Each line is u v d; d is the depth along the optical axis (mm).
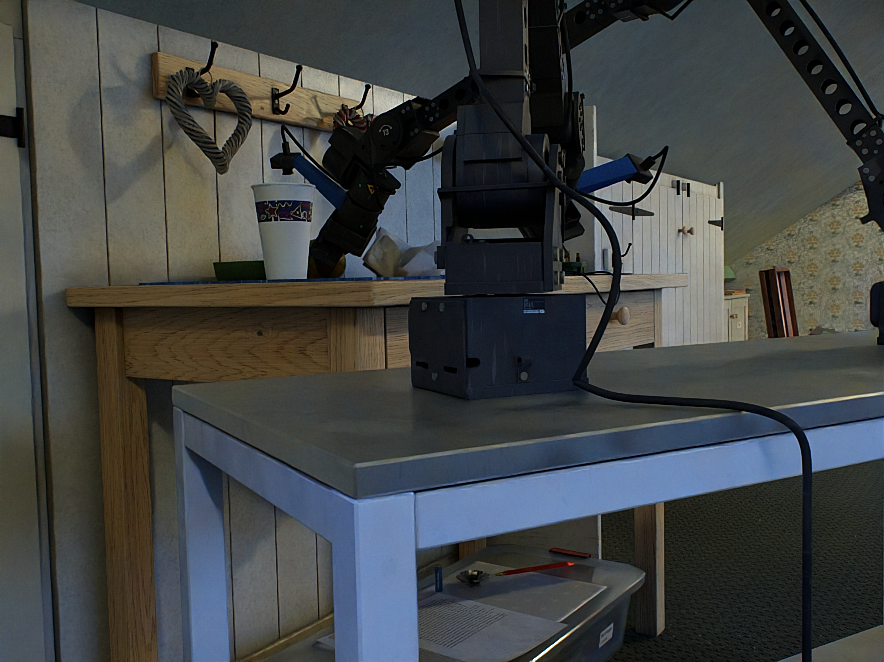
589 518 1953
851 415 542
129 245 1318
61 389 1228
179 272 1397
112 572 1250
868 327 5588
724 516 2670
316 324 1020
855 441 548
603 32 2095
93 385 1270
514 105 622
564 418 483
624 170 1138
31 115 1189
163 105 1366
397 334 1030
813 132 3919
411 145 1204
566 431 442
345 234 1269
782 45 948
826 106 929
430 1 1646
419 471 390
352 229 1279
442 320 587
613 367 742
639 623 1813
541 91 968
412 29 1699
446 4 1680
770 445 508
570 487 436
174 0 1327
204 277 1440
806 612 471
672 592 2044
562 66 949
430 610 1557
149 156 1346
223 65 1467
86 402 1261
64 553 1236
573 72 2207
